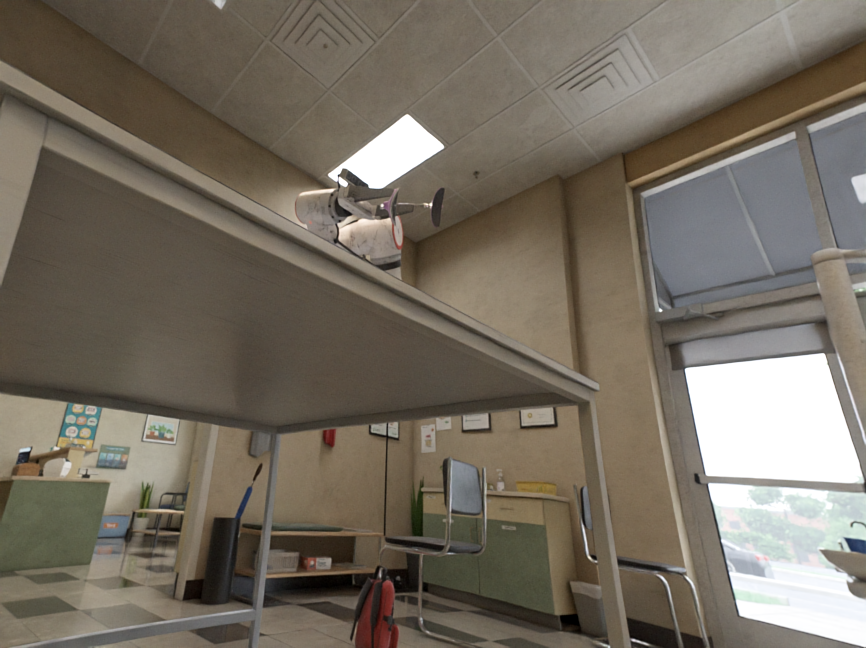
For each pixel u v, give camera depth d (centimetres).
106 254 71.7
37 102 45.3
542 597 356.5
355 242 164.4
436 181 498.4
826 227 353.3
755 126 386.3
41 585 397.2
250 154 455.5
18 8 348.1
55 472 522.3
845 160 396.5
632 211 439.3
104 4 355.2
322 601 361.1
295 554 370.5
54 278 81.3
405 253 592.4
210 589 334.7
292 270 64.7
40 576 439.8
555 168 472.5
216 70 393.4
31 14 352.5
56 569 479.0
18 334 111.7
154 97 400.3
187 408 192.5
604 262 434.9
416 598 405.4
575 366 423.6
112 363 131.7
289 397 160.6
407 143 450.2
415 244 610.3
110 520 830.8
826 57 368.6
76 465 592.7
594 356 421.1
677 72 376.3
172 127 405.6
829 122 373.1
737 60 368.7
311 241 64.8
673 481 369.9
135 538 823.9
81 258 73.6
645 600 359.3
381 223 160.3
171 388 158.1
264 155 466.9
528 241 484.9
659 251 493.7
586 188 466.0
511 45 357.1
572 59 366.3
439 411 155.1
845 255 244.6
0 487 547.4
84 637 163.9
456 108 410.1
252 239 59.3
